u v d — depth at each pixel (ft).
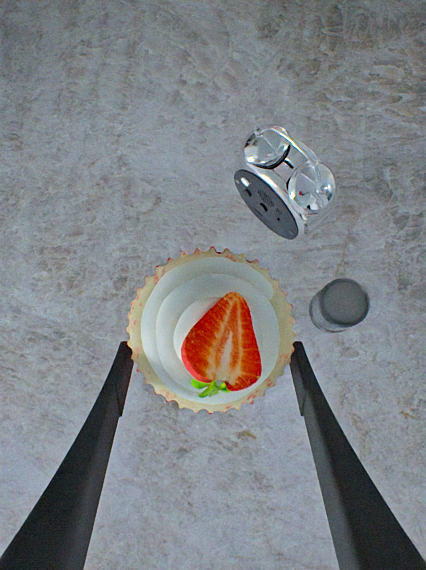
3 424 1.670
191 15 2.036
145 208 1.835
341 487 0.400
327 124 1.878
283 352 0.563
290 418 1.622
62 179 1.884
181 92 1.949
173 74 1.971
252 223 1.797
